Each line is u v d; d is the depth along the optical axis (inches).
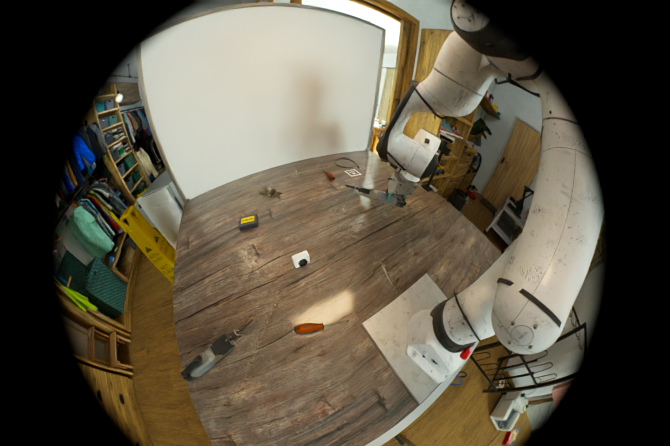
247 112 23.72
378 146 15.20
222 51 10.70
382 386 11.70
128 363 18.69
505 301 3.58
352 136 41.10
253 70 17.18
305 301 17.25
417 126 43.79
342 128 37.70
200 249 20.70
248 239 22.27
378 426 8.93
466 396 24.47
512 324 2.94
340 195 29.47
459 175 73.56
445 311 10.27
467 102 5.58
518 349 2.54
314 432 8.65
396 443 19.51
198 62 9.86
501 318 3.61
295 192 29.68
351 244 22.40
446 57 3.75
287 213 25.89
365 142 44.79
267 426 8.55
